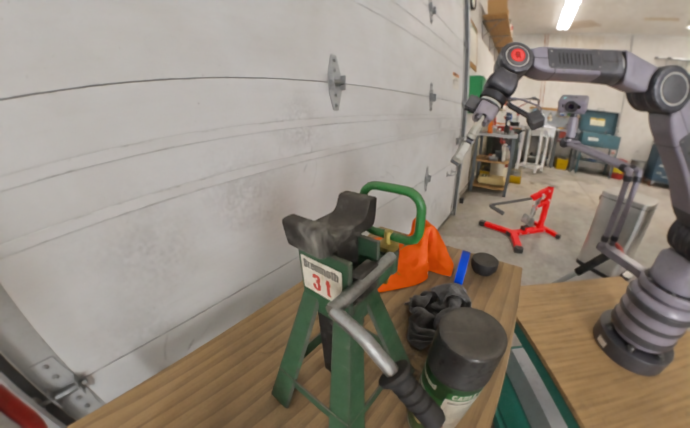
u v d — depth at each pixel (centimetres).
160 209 42.2
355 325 16.0
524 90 447.2
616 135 346.0
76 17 23.1
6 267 23.2
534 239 180.2
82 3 22.9
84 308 33.5
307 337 24.9
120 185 35.6
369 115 87.3
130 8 28.2
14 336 24.2
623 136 336.7
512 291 46.6
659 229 164.5
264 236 64.1
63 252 29.9
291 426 26.8
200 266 51.4
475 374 16.3
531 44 398.4
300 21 54.3
